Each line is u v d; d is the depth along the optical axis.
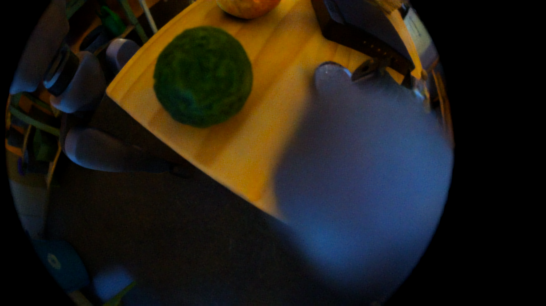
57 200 0.879
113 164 0.339
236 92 0.088
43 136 0.662
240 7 0.128
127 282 0.728
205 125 0.099
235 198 0.870
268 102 0.131
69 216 0.847
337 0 0.126
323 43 0.147
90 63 0.231
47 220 0.817
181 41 0.079
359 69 0.096
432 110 0.067
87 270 0.721
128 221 0.850
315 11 0.157
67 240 0.784
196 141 0.126
